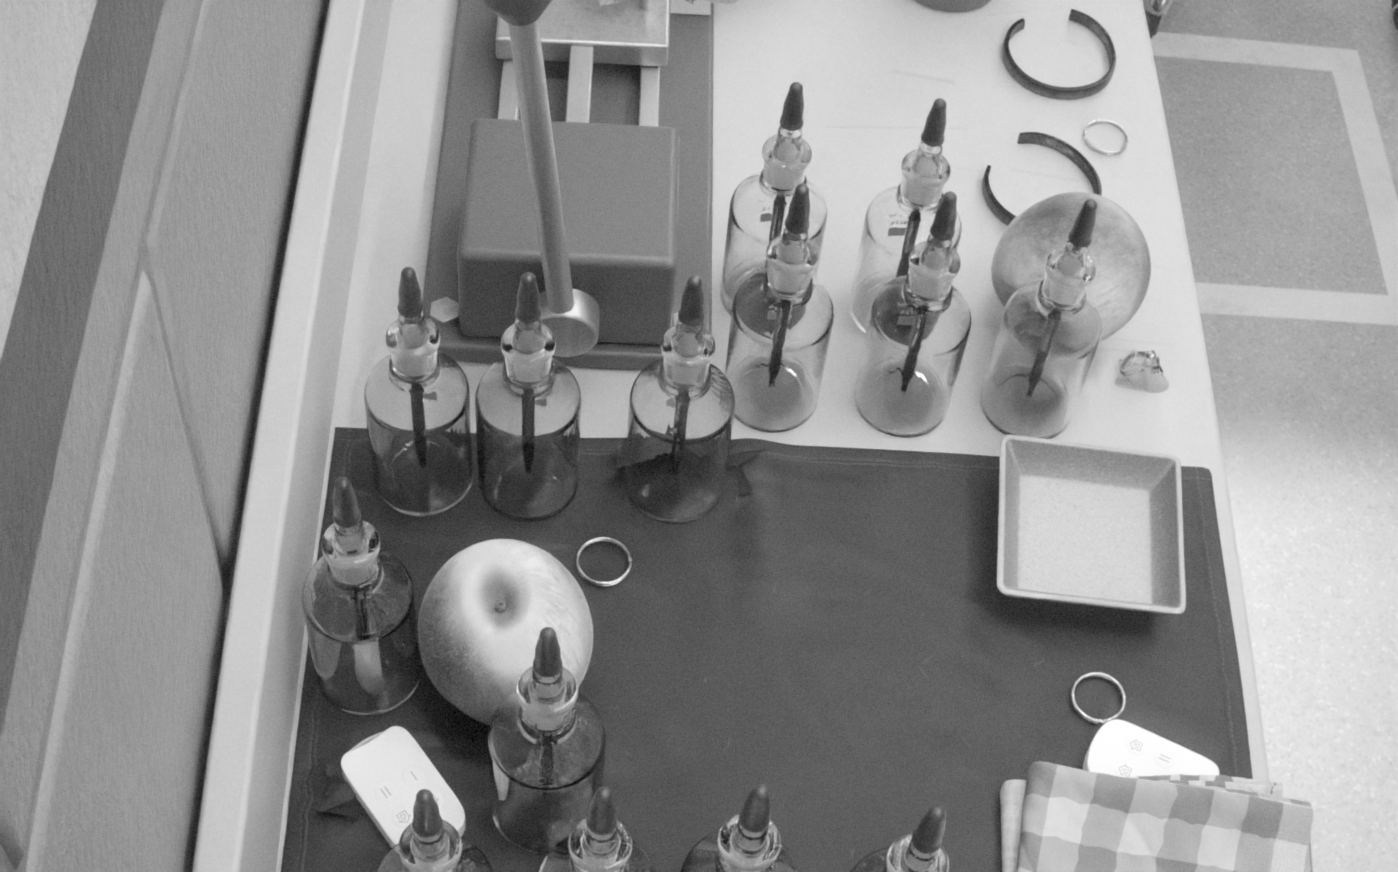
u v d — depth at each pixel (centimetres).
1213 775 86.5
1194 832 84.9
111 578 62.2
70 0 53.7
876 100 110.5
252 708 78.0
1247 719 90.1
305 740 87.2
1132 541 94.4
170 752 72.1
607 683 89.6
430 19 112.2
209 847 74.6
